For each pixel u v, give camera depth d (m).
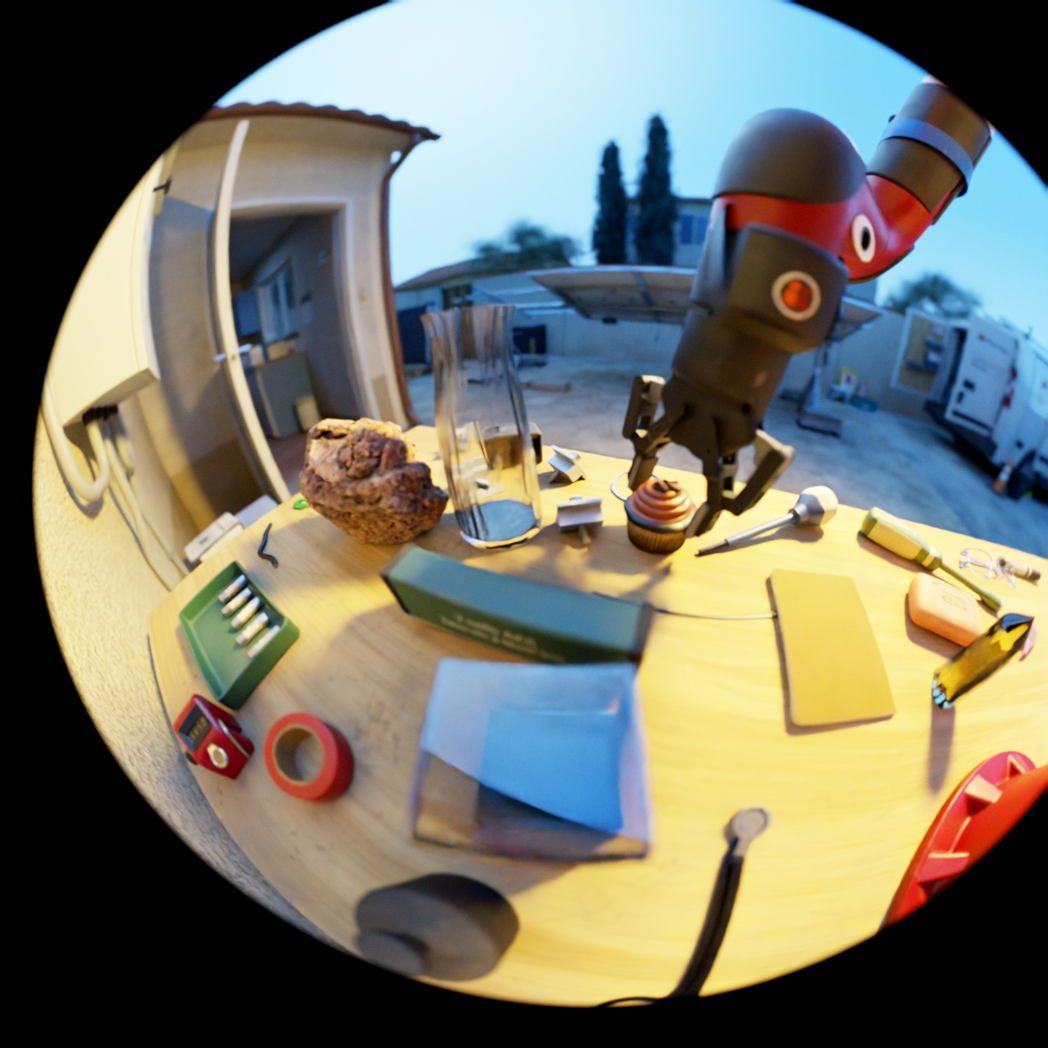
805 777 0.099
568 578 0.243
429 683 0.158
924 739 0.087
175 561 0.341
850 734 0.114
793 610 0.200
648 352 5.264
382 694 0.145
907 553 0.233
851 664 0.153
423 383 4.068
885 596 0.205
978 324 1.350
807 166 0.077
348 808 0.073
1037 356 0.925
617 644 0.139
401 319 4.419
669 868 0.067
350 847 0.051
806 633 0.181
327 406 2.762
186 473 0.854
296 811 0.055
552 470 0.391
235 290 2.328
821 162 0.072
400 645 0.179
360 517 0.220
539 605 0.158
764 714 0.141
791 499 0.342
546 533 0.290
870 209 0.097
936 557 0.208
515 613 0.152
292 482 1.717
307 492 0.199
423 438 0.482
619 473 0.387
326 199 0.998
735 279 0.121
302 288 1.975
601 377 4.074
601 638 0.141
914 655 0.147
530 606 0.157
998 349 1.310
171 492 0.655
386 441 0.231
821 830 0.065
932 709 0.103
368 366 1.974
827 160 0.070
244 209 0.552
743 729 0.135
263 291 2.376
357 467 0.203
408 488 0.230
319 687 0.136
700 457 0.220
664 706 0.154
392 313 1.912
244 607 0.168
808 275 0.103
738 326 0.144
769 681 0.160
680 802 0.101
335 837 0.053
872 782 0.079
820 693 0.140
